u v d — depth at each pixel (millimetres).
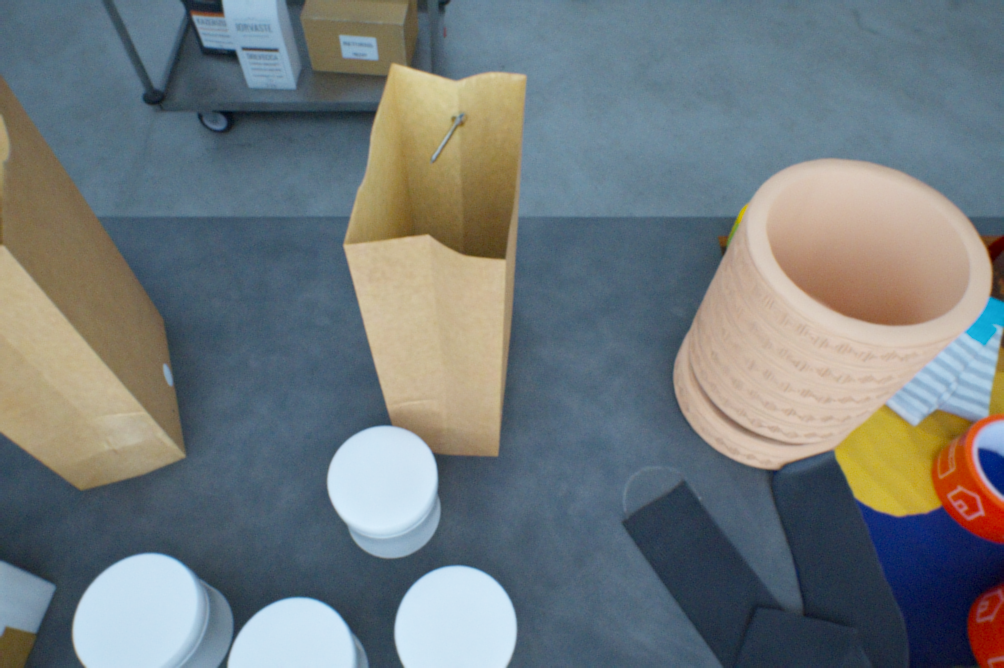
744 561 569
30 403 487
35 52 2285
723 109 2188
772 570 568
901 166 2069
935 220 495
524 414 637
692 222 758
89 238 528
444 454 616
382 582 559
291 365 660
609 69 2279
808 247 579
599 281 716
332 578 560
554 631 542
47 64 2255
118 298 553
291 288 706
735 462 616
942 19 2442
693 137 2121
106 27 2357
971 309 446
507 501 595
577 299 704
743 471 611
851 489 602
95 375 487
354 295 702
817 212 544
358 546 573
